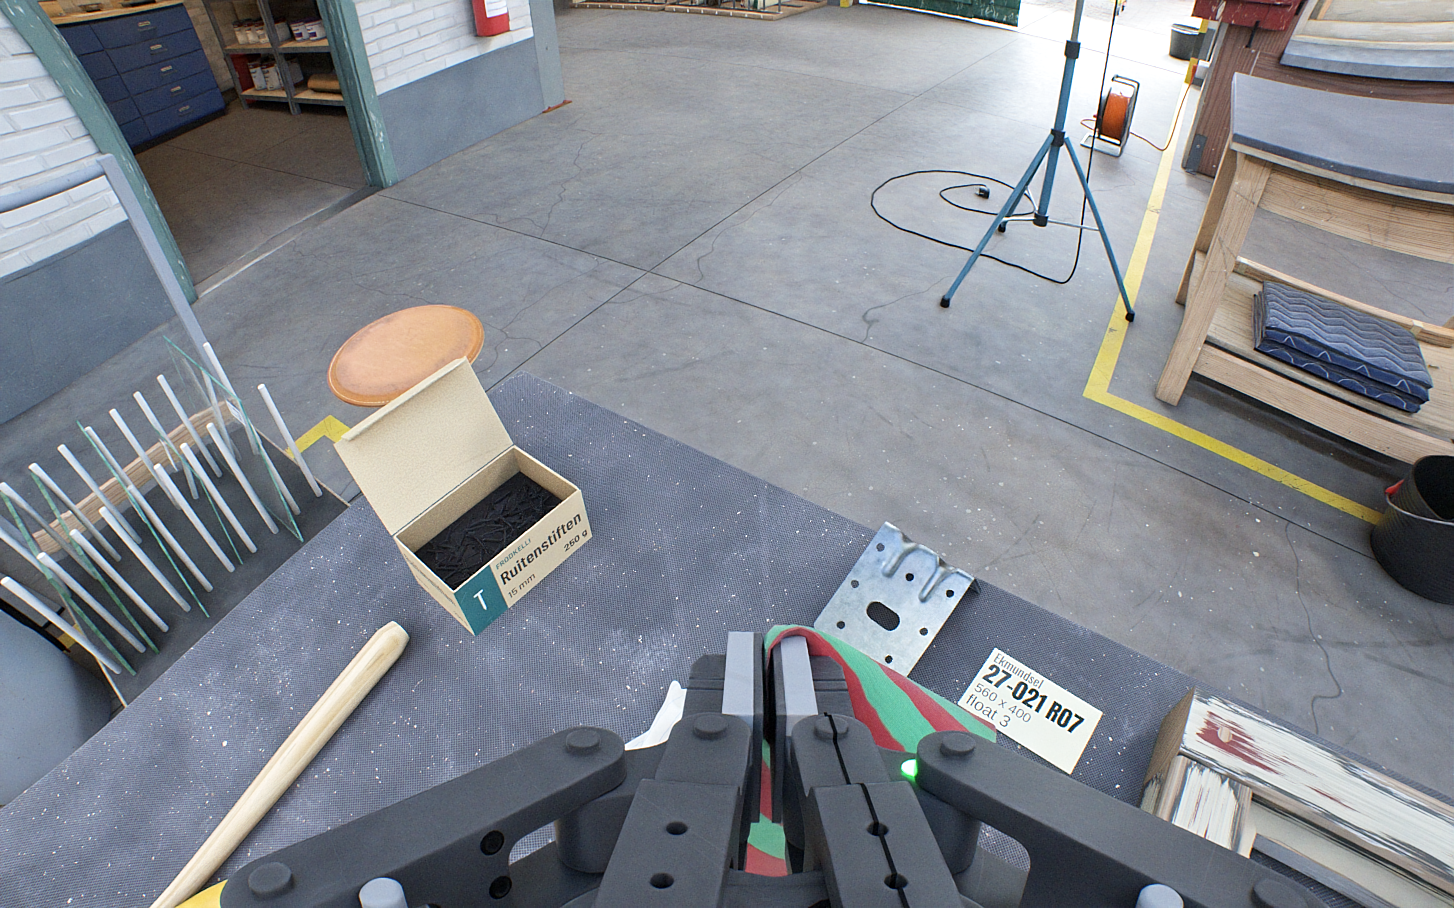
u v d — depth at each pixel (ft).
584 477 1.685
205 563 4.268
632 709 1.274
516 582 1.420
